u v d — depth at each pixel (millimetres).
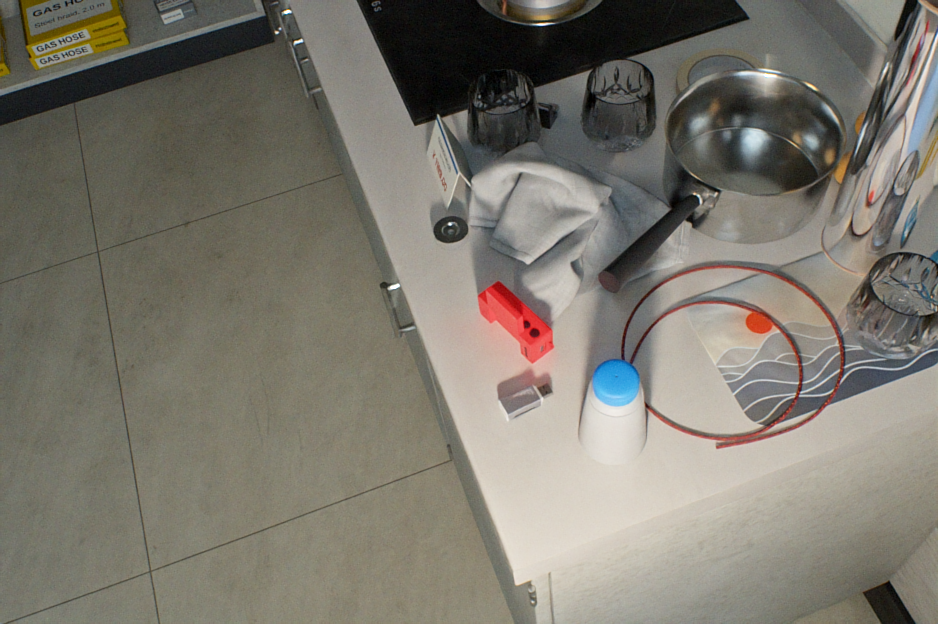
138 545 1743
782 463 830
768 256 954
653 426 860
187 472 1818
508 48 1148
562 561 821
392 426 1835
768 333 902
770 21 1147
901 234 877
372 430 1834
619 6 1173
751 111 1027
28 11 2349
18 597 1706
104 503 1796
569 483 836
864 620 1560
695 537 922
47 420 1910
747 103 1019
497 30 1168
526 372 902
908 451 943
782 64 1104
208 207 2195
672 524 846
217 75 2448
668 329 916
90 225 2195
